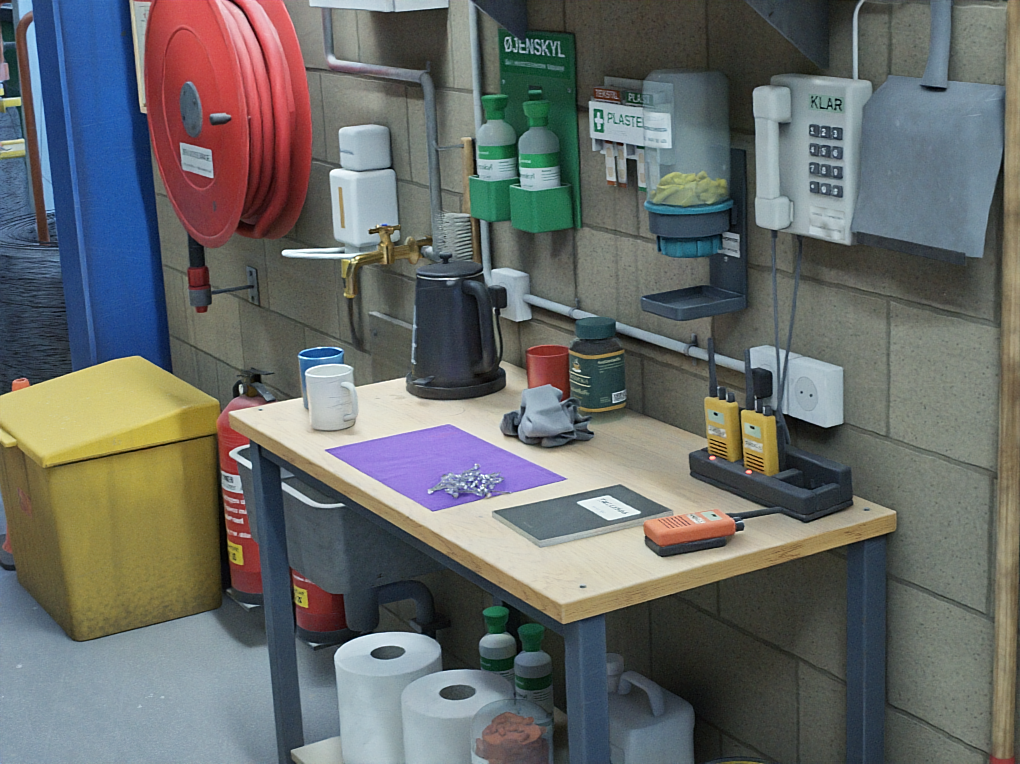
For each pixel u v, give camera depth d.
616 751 2.940
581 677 2.316
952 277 2.355
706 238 2.680
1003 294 2.239
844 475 2.512
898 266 2.441
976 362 2.344
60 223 5.140
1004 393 2.268
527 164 3.082
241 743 3.943
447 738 2.986
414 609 3.993
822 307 2.596
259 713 4.085
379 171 3.675
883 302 2.480
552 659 3.482
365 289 3.922
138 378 4.801
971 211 2.230
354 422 3.058
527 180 3.090
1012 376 2.256
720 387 2.648
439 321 3.170
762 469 2.587
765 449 2.570
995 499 2.358
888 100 2.332
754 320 2.740
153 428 4.471
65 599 4.508
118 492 4.475
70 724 4.074
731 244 2.743
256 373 4.266
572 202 3.114
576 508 2.574
